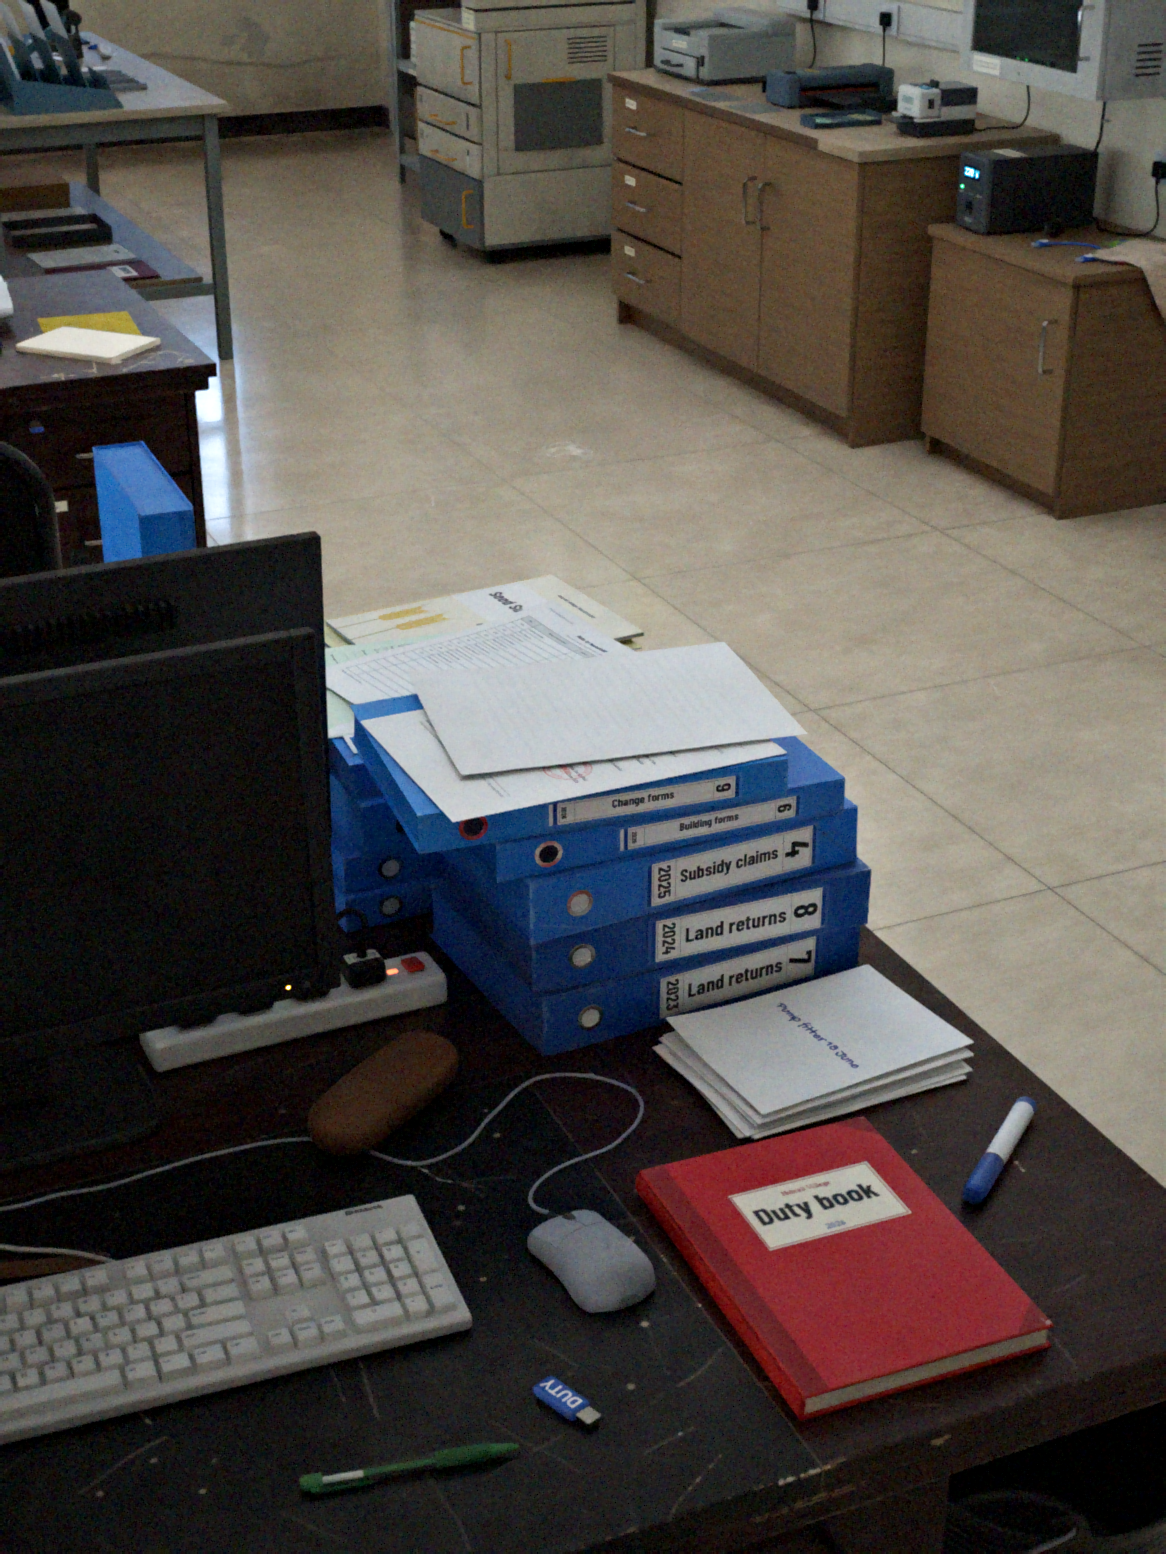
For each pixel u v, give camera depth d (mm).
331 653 2205
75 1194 1674
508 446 5896
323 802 1723
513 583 2525
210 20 10007
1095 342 5173
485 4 7419
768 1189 1644
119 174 9447
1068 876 3705
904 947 3494
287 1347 1491
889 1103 1781
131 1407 1451
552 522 5339
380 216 8622
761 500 5484
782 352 6074
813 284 5852
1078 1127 1749
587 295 7431
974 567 5048
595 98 7699
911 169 5604
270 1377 1483
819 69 6165
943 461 5766
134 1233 1631
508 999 1893
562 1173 1697
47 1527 1365
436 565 5072
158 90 6587
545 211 7803
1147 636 4668
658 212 6620
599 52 7650
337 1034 1877
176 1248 1578
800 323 5953
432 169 8048
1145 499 5424
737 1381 1484
